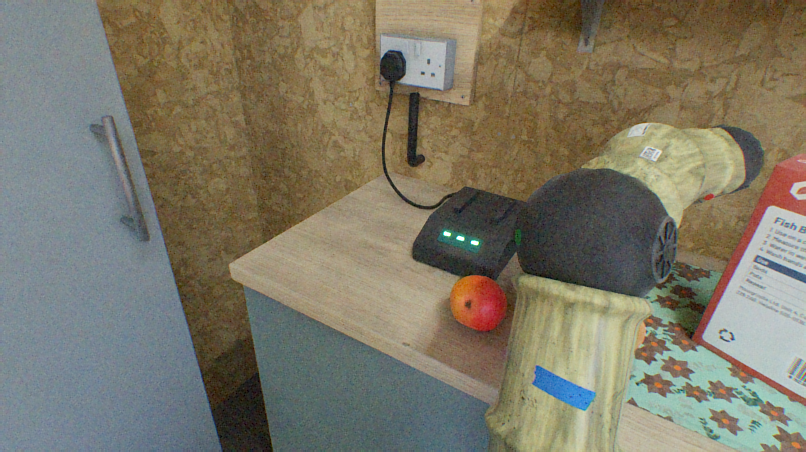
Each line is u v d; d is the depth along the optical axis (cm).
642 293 27.7
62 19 48.7
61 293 56.6
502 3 77.2
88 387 63.4
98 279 60.1
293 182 125.5
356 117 104.2
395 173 104.2
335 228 81.2
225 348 145.4
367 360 63.5
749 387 51.9
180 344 75.3
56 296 56.2
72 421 62.8
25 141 48.9
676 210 30.6
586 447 26.6
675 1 65.0
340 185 116.3
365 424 71.0
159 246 66.5
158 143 105.9
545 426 27.1
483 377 52.0
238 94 121.4
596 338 26.7
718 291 53.9
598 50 72.6
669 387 51.5
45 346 56.8
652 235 26.1
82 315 59.7
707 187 38.6
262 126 122.6
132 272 64.0
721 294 53.7
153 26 97.5
